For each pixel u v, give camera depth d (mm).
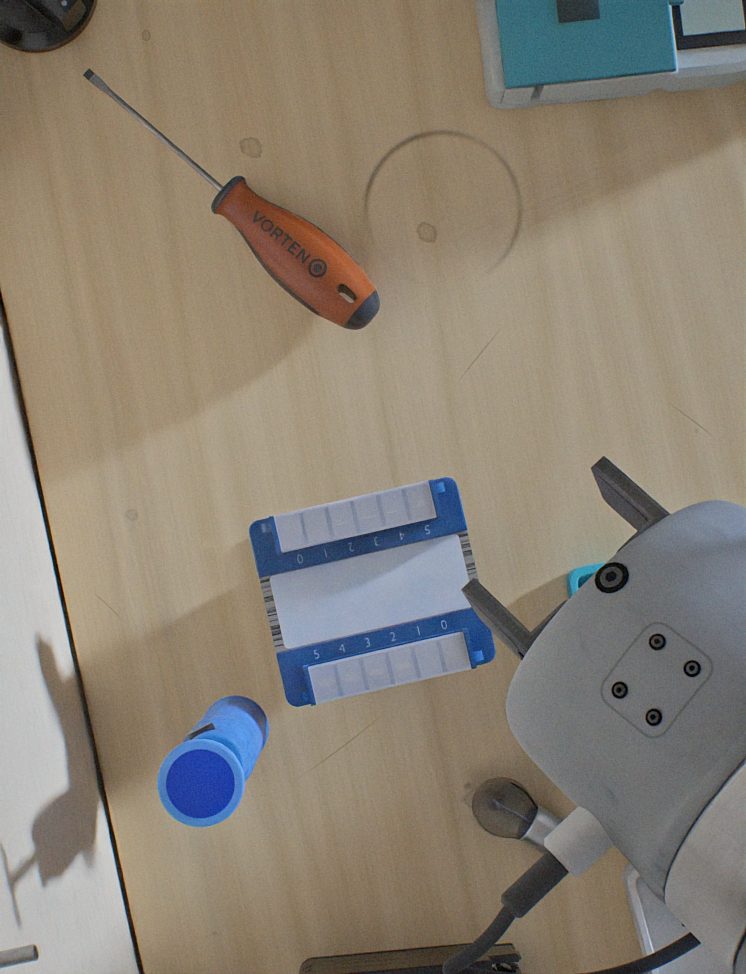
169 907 714
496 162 725
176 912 714
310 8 727
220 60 726
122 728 716
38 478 731
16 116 725
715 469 721
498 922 389
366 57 726
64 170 724
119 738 716
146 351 722
